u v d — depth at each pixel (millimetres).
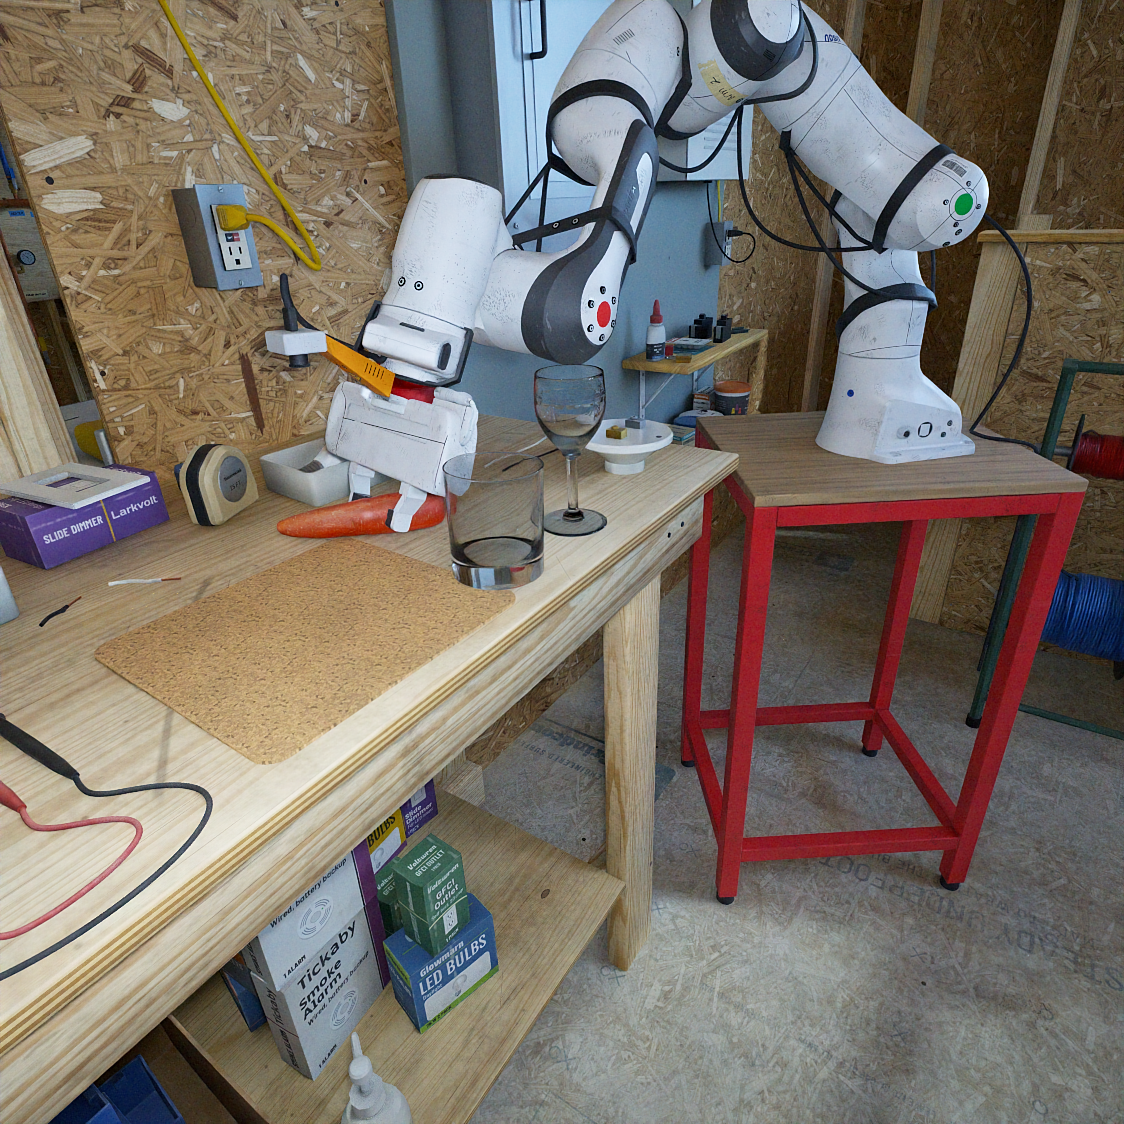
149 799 399
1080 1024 1096
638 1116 1007
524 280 664
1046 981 1156
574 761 1641
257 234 901
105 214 757
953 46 2472
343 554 663
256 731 444
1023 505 965
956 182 844
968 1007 1124
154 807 394
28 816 386
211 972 416
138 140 768
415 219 627
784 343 2721
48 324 3379
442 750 557
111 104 740
